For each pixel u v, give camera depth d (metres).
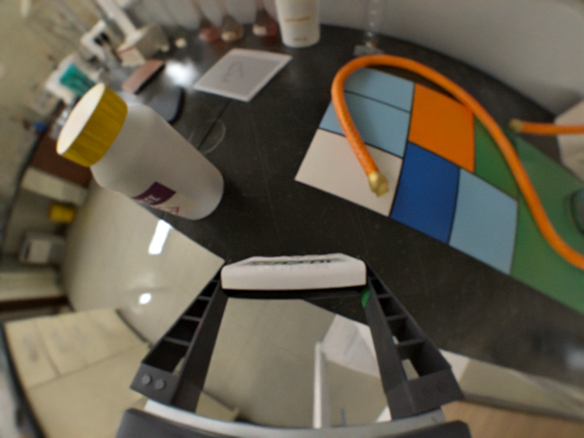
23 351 0.366
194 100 0.296
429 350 0.055
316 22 0.239
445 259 0.172
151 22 0.374
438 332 0.155
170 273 1.168
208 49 0.343
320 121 0.237
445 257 0.173
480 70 0.210
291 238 0.211
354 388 0.813
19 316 1.007
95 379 0.537
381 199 0.200
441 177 0.190
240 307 1.041
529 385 0.496
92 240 1.426
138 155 0.108
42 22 0.556
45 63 0.823
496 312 0.140
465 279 0.161
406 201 0.194
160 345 0.065
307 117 0.242
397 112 0.219
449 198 0.183
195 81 0.313
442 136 0.200
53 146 1.075
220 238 0.226
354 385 0.818
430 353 0.054
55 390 0.353
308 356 0.912
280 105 0.255
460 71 0.217
